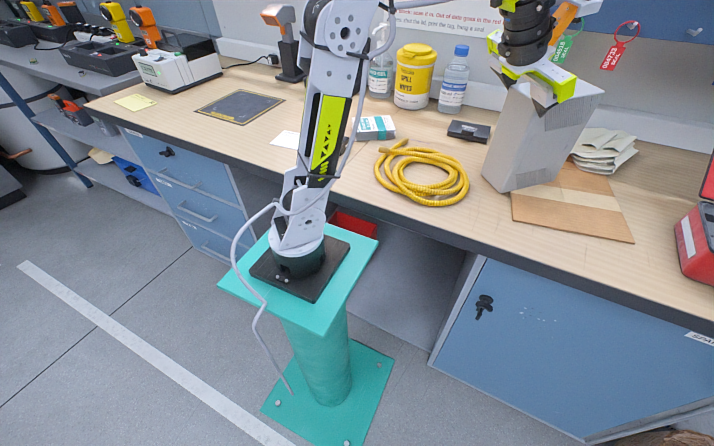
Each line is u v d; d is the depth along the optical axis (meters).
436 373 1.192
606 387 0.720
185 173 1.014
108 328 1.318
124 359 1.226
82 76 1.102
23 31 1.342
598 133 0.769
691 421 0.962
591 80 0.794
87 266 1.552
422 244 1.455
